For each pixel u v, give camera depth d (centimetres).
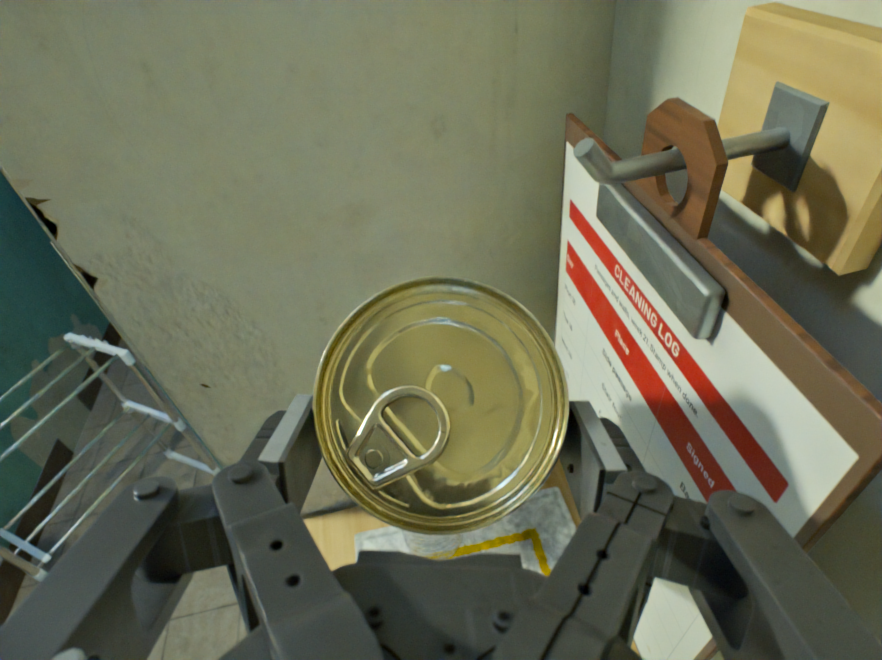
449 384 14.4
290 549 8.6
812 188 17.4
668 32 25.4
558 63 31.1
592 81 32.2
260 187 32.7
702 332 17.3
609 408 29.3
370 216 35.5
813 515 14.3
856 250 16.7
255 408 45.9
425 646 7.6
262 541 8.8
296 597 7.7
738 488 17.8
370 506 13.8
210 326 39.0
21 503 156.5
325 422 14.5
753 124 19.4
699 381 19.0
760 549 9.4
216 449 48.6
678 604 24.9
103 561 8.9
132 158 30.0
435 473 13.8
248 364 42.3
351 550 54.8
